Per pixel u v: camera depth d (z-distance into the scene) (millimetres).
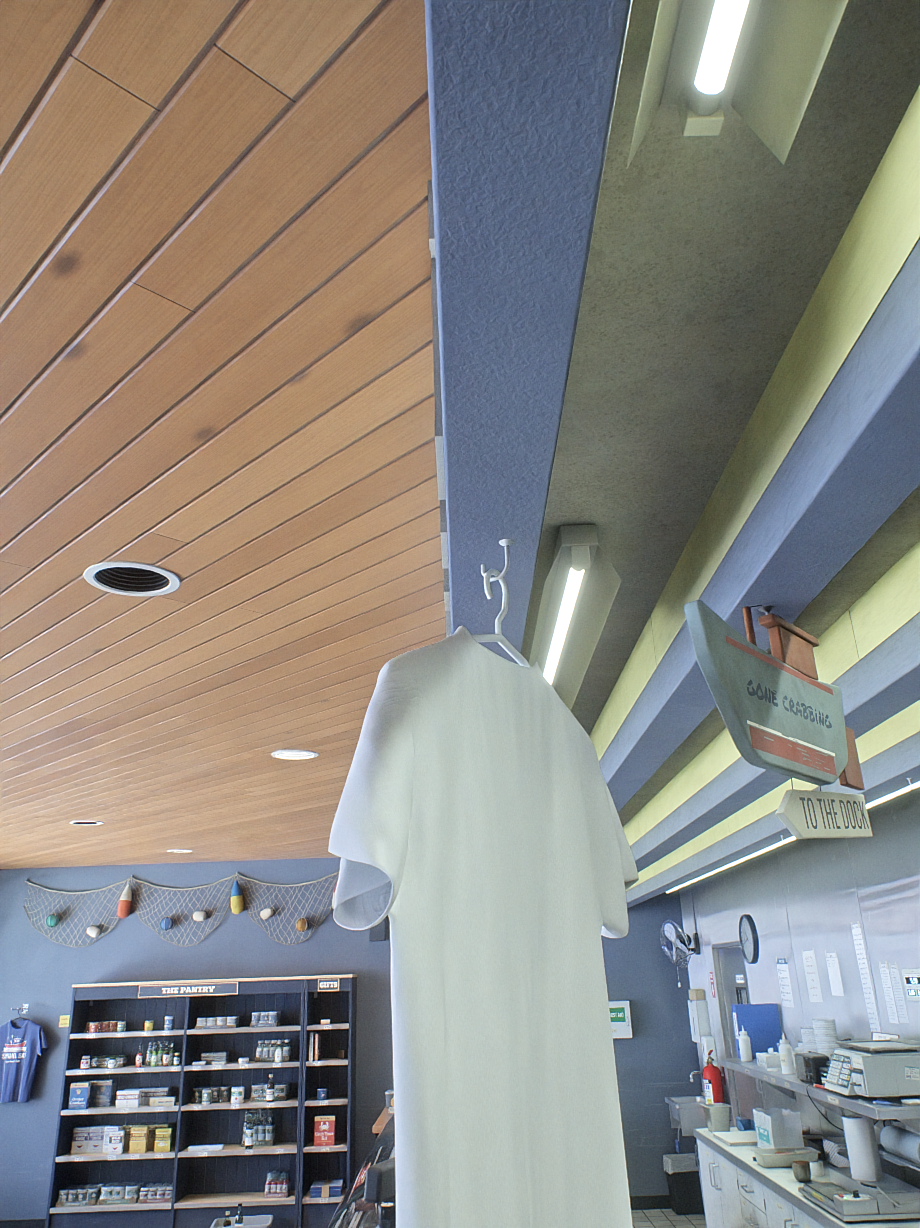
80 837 6538
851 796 1378
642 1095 8006
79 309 1159
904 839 4215
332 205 1010
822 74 910
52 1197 7431
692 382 1380
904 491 990
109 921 8560
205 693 2936
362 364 1290
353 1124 7799
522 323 715
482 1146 771
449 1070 784
